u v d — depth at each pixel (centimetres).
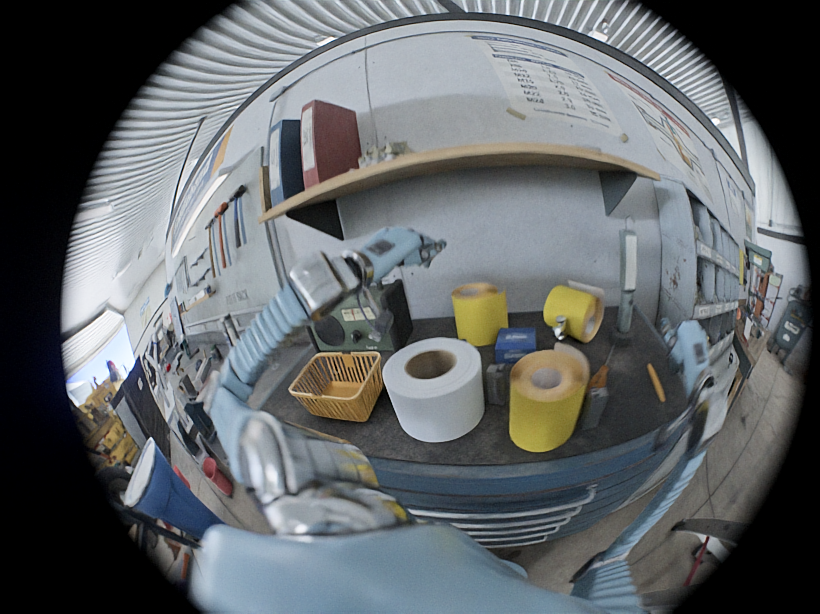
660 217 47.9
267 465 9.7
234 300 104.5
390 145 48.5
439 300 85.8
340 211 77.1
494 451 36.0
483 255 76.2
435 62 43.1
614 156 29.9
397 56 40.9
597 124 43.9
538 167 59.9
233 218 81.6
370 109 57.7
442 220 73.6
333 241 82.6
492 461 34.4
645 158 42.0
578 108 42.8
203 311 120.9
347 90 52.3
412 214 74.2
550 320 59.1
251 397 71.7
